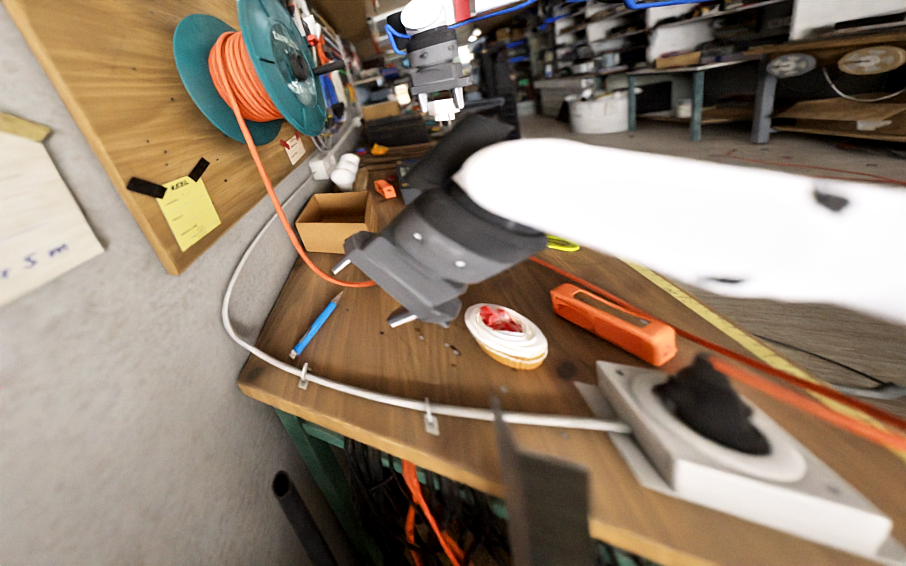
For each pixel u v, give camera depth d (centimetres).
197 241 28.7
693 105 188.8
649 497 16.7
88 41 23.1
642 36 286.6
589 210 12.2
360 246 26.9
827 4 151.5
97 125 22.0
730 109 195.8
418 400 24.6
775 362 21.6
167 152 28.0
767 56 155.0
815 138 161.5
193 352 26.8
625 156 11.5
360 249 26.4
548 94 358.9
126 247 23.4
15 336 16.1
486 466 19.6
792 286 9.2
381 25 298.4
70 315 18.7
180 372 25.0
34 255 17.5
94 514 17.3
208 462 25.3
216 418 27.3
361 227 46.6
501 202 14.8
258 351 32.2
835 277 8.7
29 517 14.8
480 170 15.5
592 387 22.5
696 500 16.1
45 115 20.3
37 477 15.5
